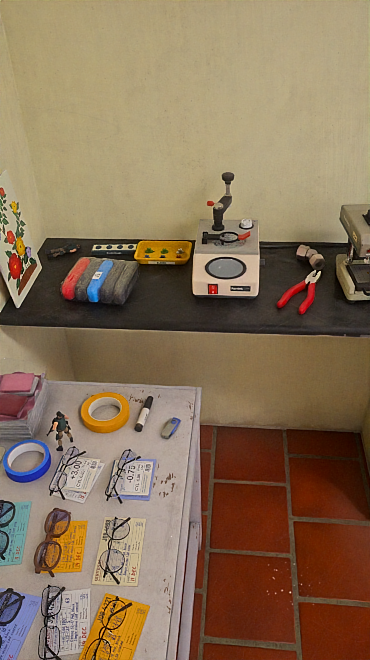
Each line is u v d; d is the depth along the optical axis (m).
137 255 1.566
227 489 1.904
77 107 1.462
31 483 1.156
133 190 1.590
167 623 0.918
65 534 1.056
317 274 1.464
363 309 1.352
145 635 0.904
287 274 1.494
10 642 0.902
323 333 1.304
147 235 1.674
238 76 1.377
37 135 1.519
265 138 1.463
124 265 1.481
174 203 1.602
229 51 1.344
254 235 1.429
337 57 1.329
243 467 1.977
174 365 1.984
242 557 1.702
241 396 2.044
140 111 1.452
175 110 1.442
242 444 2.062
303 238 1.629
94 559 1.014
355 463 1.974
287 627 1.532
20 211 1.453
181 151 1.506
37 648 0.894
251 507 1.844
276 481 1.924
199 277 1.368
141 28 1.333
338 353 1.876
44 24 1.349
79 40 1.363
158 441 1.236
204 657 1.478
